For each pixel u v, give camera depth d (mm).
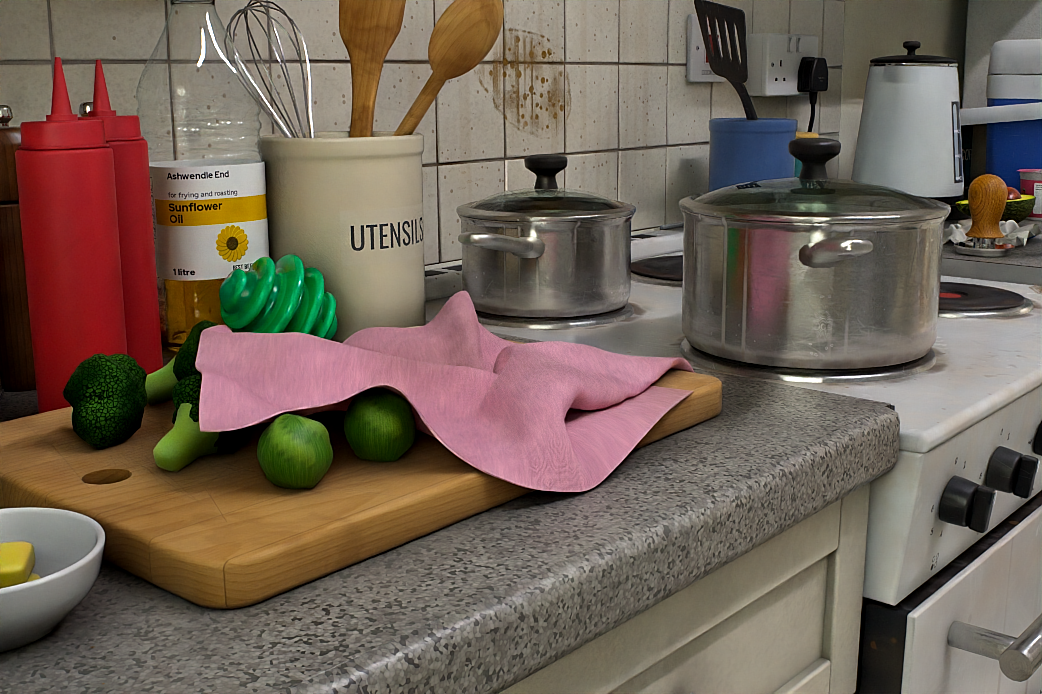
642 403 634
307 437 501
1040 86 1705
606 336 987
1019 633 911
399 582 462
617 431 599
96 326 666
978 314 1052
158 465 531
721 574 601
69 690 379
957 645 781
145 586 459
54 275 653
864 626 774
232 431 546
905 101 1594
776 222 816
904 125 1598
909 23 2015
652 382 662
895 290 827
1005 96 1741
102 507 488
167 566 448
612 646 536
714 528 552
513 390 591
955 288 1155
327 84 1100
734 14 1310
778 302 830
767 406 706
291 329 799
